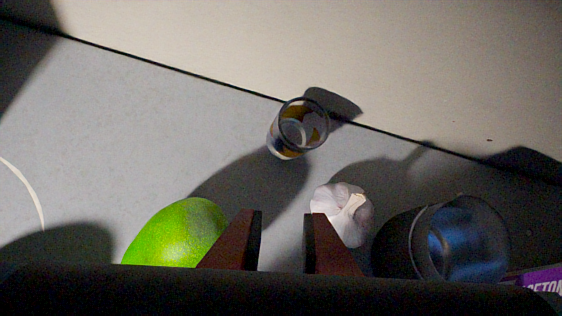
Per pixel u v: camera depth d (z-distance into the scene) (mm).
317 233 154
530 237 725
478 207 604
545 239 730
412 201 694
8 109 599
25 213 582
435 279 573
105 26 608
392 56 566
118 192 609
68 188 598
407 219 612
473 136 684
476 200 593
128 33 612
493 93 594
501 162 733
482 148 708
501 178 733
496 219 599
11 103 601
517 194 734
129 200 610
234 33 578
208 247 542
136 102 635
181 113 645
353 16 521
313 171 670
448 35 521
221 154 647
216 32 582
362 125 708
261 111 670
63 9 593
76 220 593
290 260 641
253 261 143
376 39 546
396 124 691
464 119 652
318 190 638
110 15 587
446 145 717
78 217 594
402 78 598
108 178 610
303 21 540
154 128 634
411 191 697
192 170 634
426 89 609
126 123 627
